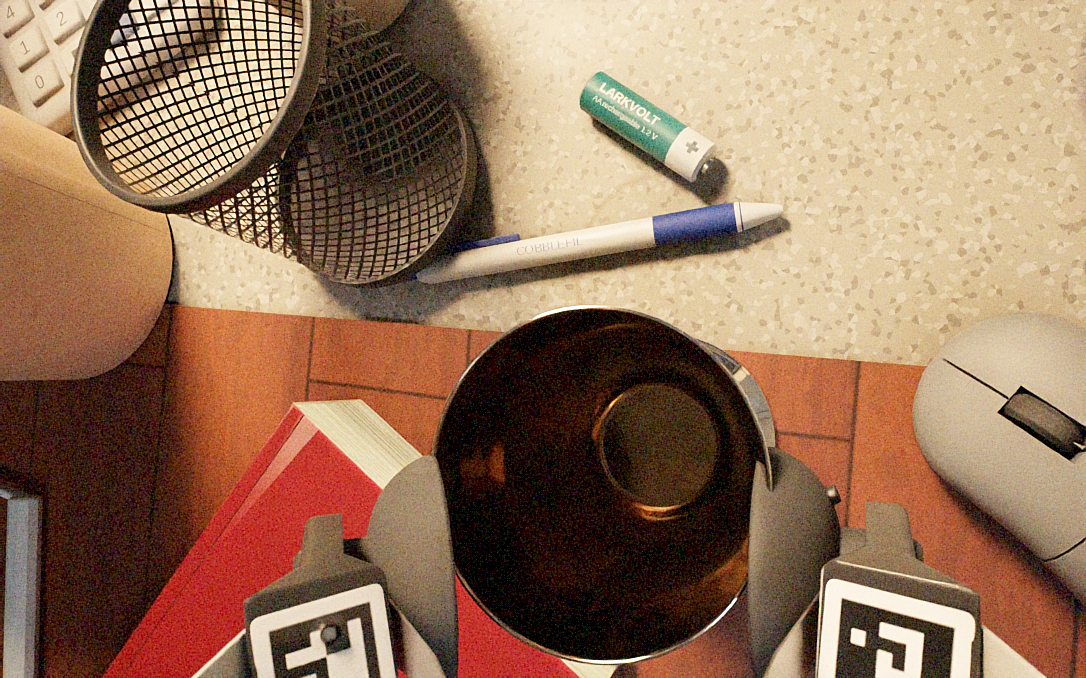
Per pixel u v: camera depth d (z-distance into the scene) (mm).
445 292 298
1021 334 218
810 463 256
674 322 274
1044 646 236
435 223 287
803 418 257
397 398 299
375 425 290
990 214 247
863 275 257
